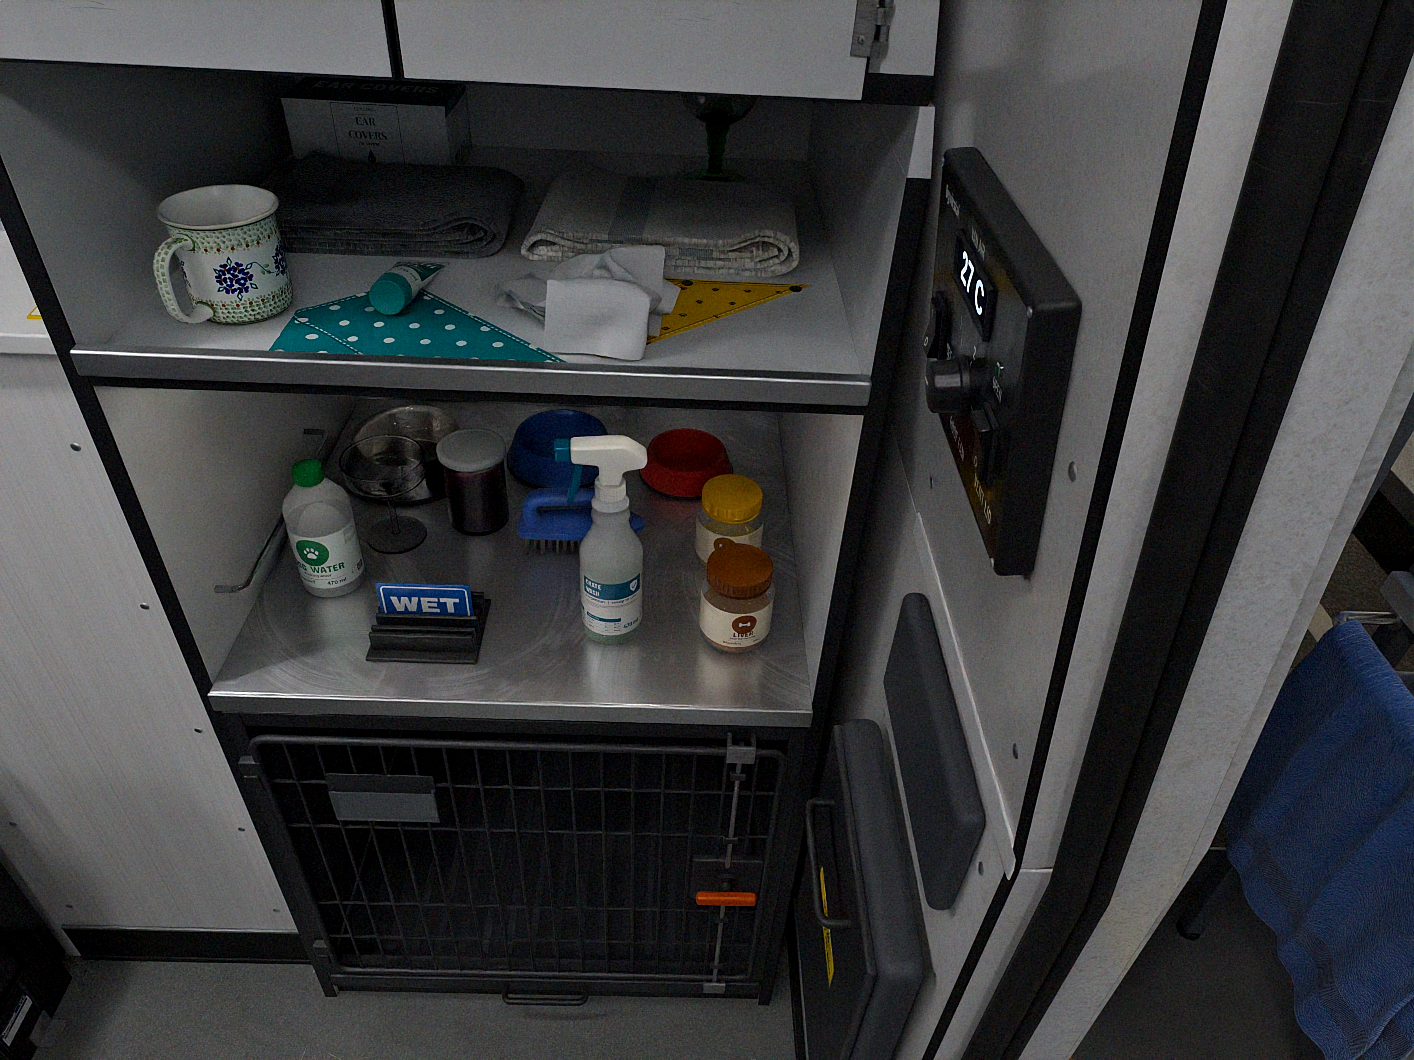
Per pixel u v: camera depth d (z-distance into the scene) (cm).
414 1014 149.5
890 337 79.2
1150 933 69.5
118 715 117.5
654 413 152.1
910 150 70.2
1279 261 32.7
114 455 86.4
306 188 104.2
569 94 123.5
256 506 115.4
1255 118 32.4
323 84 116.4
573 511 126.3
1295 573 44.0
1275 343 35.4
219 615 106.9
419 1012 149.8
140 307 88.9
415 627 109.6
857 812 88.7
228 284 84.0
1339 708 114.1
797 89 65.8
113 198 84.2
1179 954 162.8
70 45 63.9
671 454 142.5
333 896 147.2
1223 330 34.8
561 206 103.4
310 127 113.9
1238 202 33.1
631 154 127.5
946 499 75.5
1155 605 43.0
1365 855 109.2
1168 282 36.1
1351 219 32.4
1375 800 109.0
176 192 94.7
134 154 87.2
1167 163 34.1
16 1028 138.2
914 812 77.7
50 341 83.5
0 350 84.0
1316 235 32.7
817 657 105.1
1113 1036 151.8
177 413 96.3
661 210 104.7
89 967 152.7
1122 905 61.8
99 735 119.8
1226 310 34.4
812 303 95.9
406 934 152.1
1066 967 64.0
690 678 109.6
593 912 156.4
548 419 142.9
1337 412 38.6
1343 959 113.6
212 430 103.8
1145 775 51.1
